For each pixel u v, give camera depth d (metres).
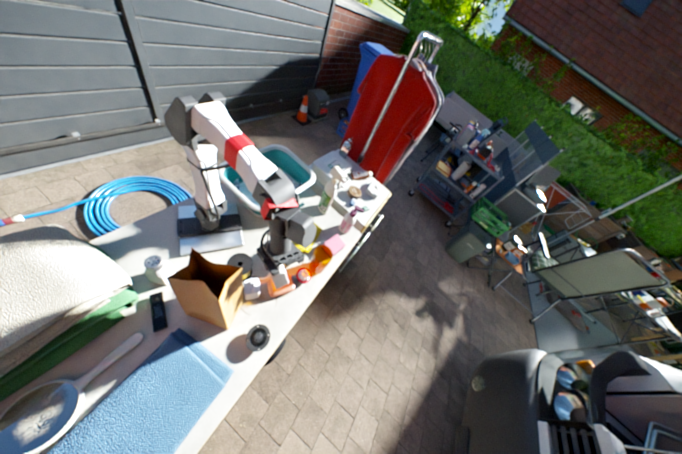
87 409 0.430
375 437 1.250
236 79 2.007
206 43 1.627
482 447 0.977
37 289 0.409
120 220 1.328
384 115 1.256
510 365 1.178
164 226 0.687
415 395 1.483
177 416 0.461
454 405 1.561
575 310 3.012
